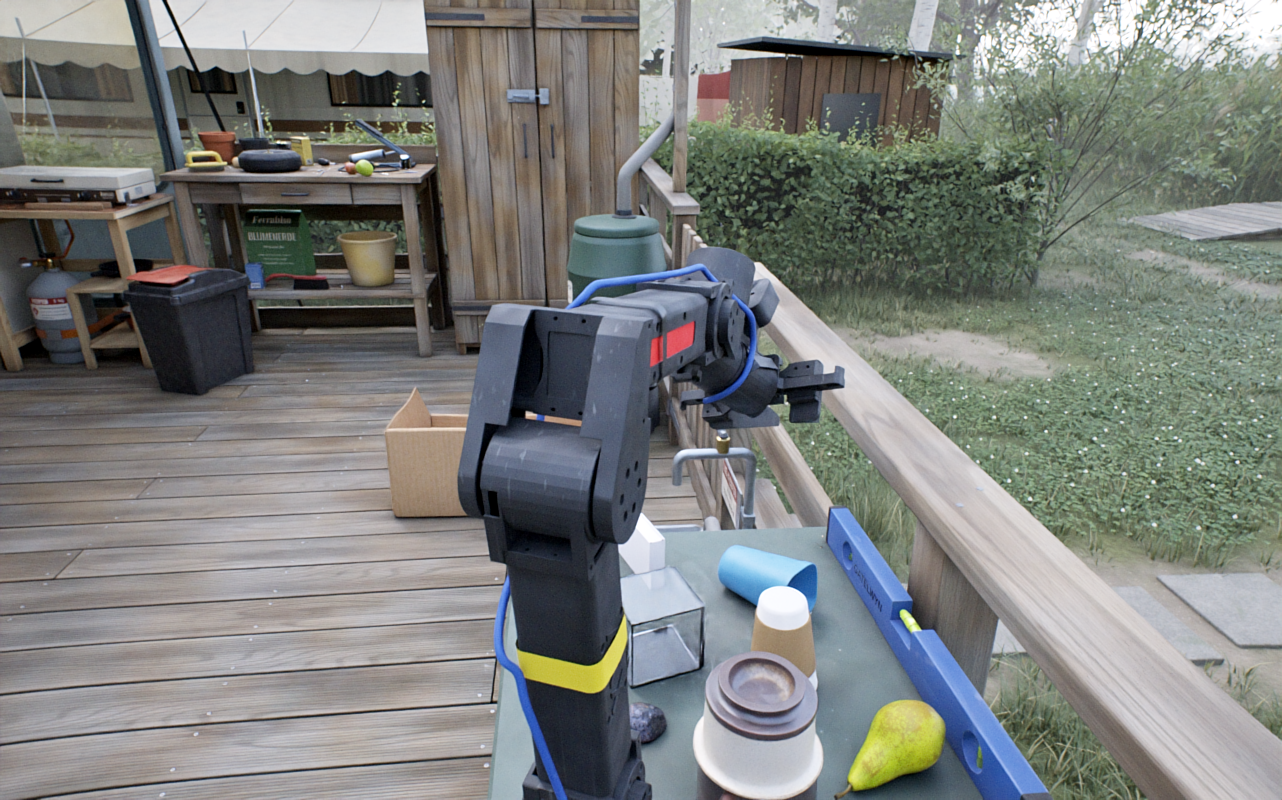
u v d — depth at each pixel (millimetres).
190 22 7463
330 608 2124
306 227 4119
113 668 1919
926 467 900
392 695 1830
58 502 2646
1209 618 2959
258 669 1911
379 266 3941
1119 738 558
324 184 3635
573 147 3673
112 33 6995
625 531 417
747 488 1641
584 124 3641
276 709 1794
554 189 3735
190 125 8499
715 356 626
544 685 478
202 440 3077
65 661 1945
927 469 896
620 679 498
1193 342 5860
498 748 732
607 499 391
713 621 898
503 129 3619
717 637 873
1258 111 12192
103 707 1807
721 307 618
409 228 3743
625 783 534
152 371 3766
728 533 1069
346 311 4429
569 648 455
